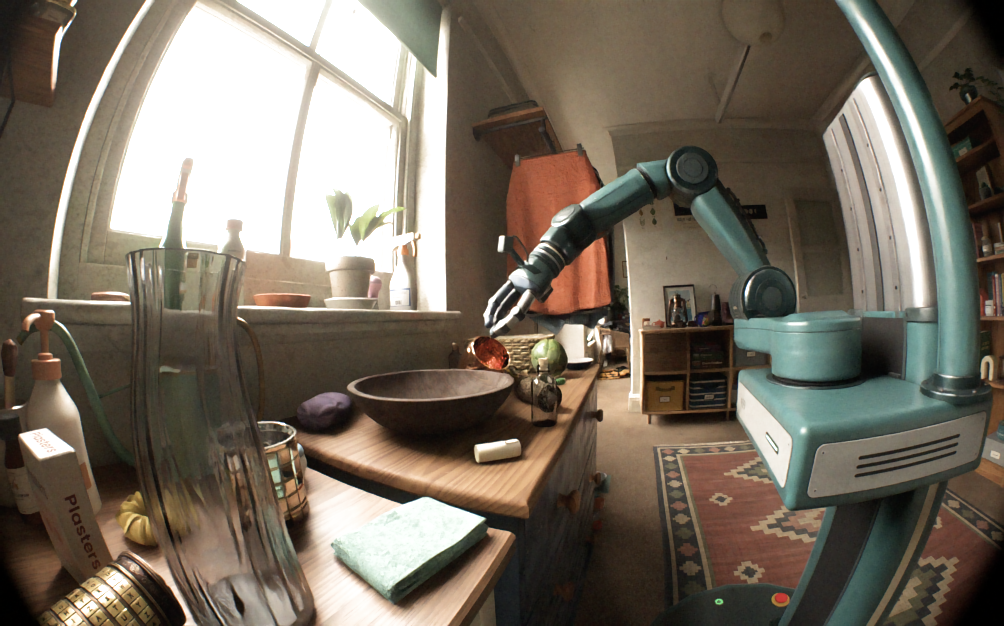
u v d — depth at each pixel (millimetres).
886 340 214
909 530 105
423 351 925
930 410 98
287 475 207
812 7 861
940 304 112
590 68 2040
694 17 1348
